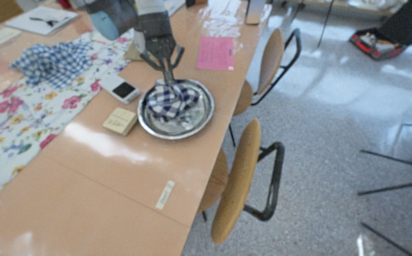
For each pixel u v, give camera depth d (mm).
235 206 347
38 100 533
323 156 1190
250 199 1042
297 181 1098
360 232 941
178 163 414
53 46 657
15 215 356
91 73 601
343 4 2190
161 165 412
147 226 342
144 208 360
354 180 1097
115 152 432
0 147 443
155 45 378
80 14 846
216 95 536
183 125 464
